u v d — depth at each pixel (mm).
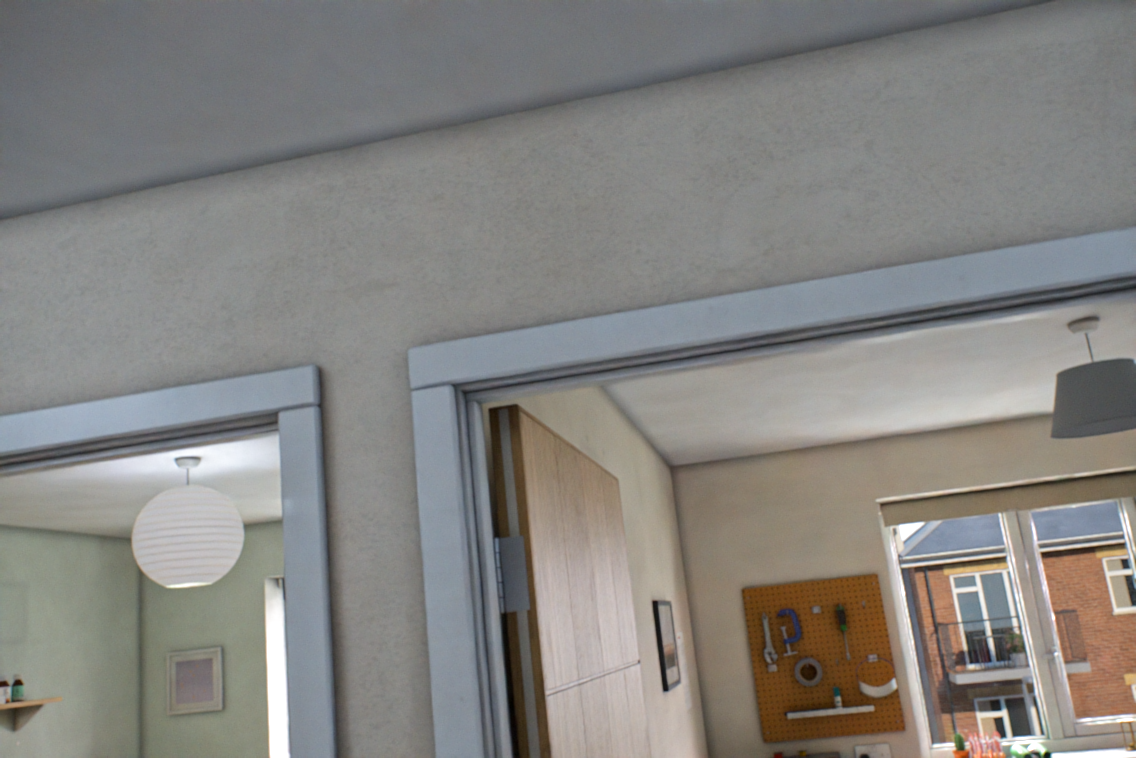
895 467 4560
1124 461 4365
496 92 1348
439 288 1372
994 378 3565
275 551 5105
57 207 1534
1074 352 3291
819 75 1323
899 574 4664
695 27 1249
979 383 3623
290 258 1431
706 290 1292
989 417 4377
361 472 1337
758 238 1292
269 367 1400
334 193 1439
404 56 1243
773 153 1313
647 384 3085
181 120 1331
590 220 1347
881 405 3834
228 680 5008
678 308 1277
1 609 4281
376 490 1327
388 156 1433
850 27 1287
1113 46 1250
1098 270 1179
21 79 1204
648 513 3709
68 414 1432
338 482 1341
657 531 3894
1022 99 1260
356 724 1265
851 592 4461
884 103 1296
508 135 1400
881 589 4460
